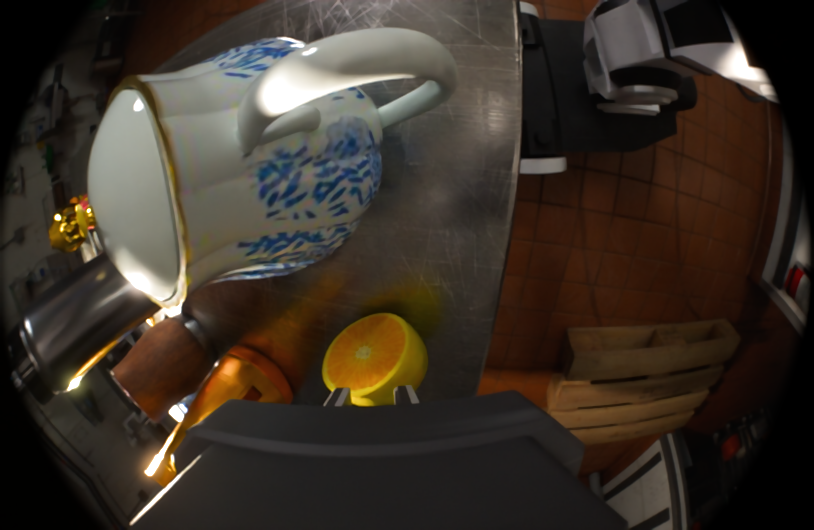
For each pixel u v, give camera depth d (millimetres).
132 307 144
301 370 324
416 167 184
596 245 981
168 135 54
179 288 79
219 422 54
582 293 1081
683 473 746
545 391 1366
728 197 633
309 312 272
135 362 251
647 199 830
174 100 56
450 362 249
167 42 1034
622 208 884
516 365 1339
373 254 222
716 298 823
